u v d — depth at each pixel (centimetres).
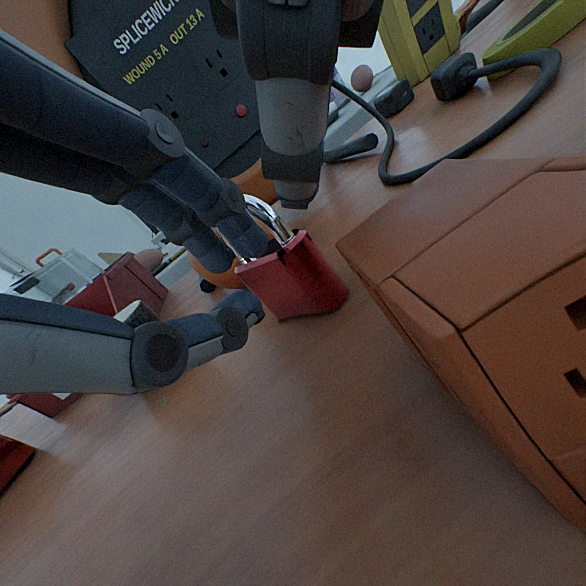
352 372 13.9
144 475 18.0
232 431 16.0
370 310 16.3
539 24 27.4
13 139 10.7
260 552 10.7
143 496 16.7
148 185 13.9
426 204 8.9
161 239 269.8
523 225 6.0
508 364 5.7
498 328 5.4
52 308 8.7
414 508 8.9
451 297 5.7
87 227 329.1
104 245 337.1
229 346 13.1
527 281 5.1
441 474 9.0
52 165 11.4
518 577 7.4
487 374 5.7
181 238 15.8
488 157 20.6
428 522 8.5
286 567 9.9
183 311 38.7
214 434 16.7
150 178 13.2
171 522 14.2
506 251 5.8
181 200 15.2
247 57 7.7
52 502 22.5
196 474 15.3
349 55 336.8
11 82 9.0
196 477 15.2
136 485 17.8
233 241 15.3
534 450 6.5
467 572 7.7
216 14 8.4
